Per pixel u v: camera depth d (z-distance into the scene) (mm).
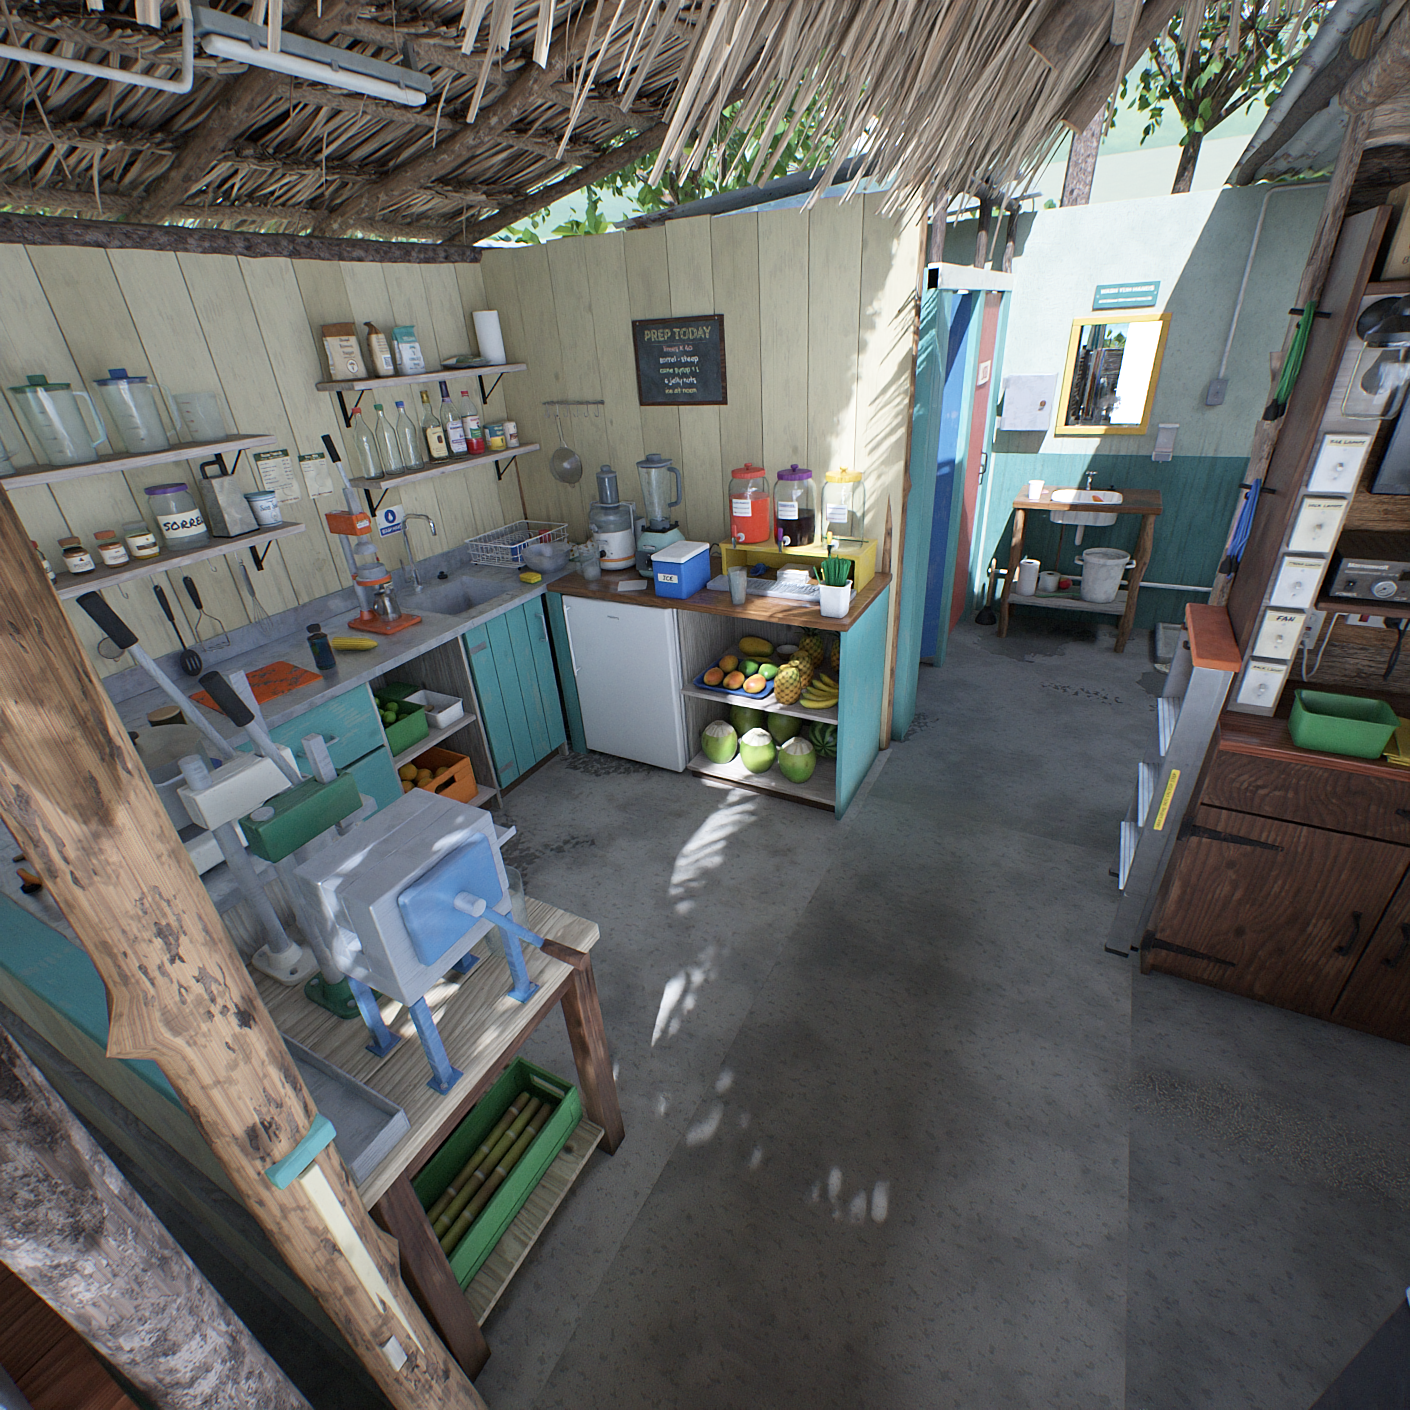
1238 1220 1594
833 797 2944
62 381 2044
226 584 2537
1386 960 1802
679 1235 1638
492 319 3165
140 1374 686
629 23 2144
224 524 2357
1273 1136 1747
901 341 2566
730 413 2998
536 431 3519
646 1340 1471
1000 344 3976
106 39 1563
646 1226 1659
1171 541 4168
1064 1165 1719
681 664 3079
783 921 2472
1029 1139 1778
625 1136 1846
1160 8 1433
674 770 3280
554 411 3412
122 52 1623
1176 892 1999
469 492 3441
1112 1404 1341
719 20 947
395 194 2541
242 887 1329
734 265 2725
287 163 2308
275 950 1409
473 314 3160
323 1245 908
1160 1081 1887
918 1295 1510
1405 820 1654
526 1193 1601
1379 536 1730
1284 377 1585
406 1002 1079
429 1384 1132
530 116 2670
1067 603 4211
